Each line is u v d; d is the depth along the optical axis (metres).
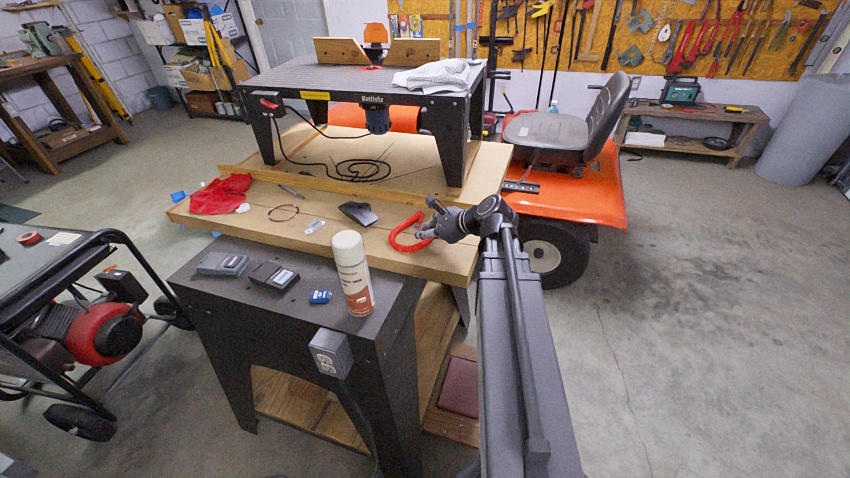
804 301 1.883
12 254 1.286
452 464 1.371
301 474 1.369
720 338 1.737
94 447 1.479
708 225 2.396
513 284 0.488
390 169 1.270
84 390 1.678
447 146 1.051
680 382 1.578
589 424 1.461
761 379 1.572
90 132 3.624
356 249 0.713
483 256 0.587
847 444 1.363
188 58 3.982
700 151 2.919
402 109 1.848
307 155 1.401
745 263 2.113
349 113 1.981
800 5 2.418
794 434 1.398
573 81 3.167
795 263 2.095
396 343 0.945
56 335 1.391
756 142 2.998
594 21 2.821
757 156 3.059
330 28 3.575
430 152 1.373
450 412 1.431
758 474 1.302
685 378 1.591
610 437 1.420
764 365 1.621
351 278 0.752
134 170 3.404
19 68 2.960
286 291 0.901
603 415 1.485
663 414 1.478
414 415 1.153
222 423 1.531
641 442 1.401
